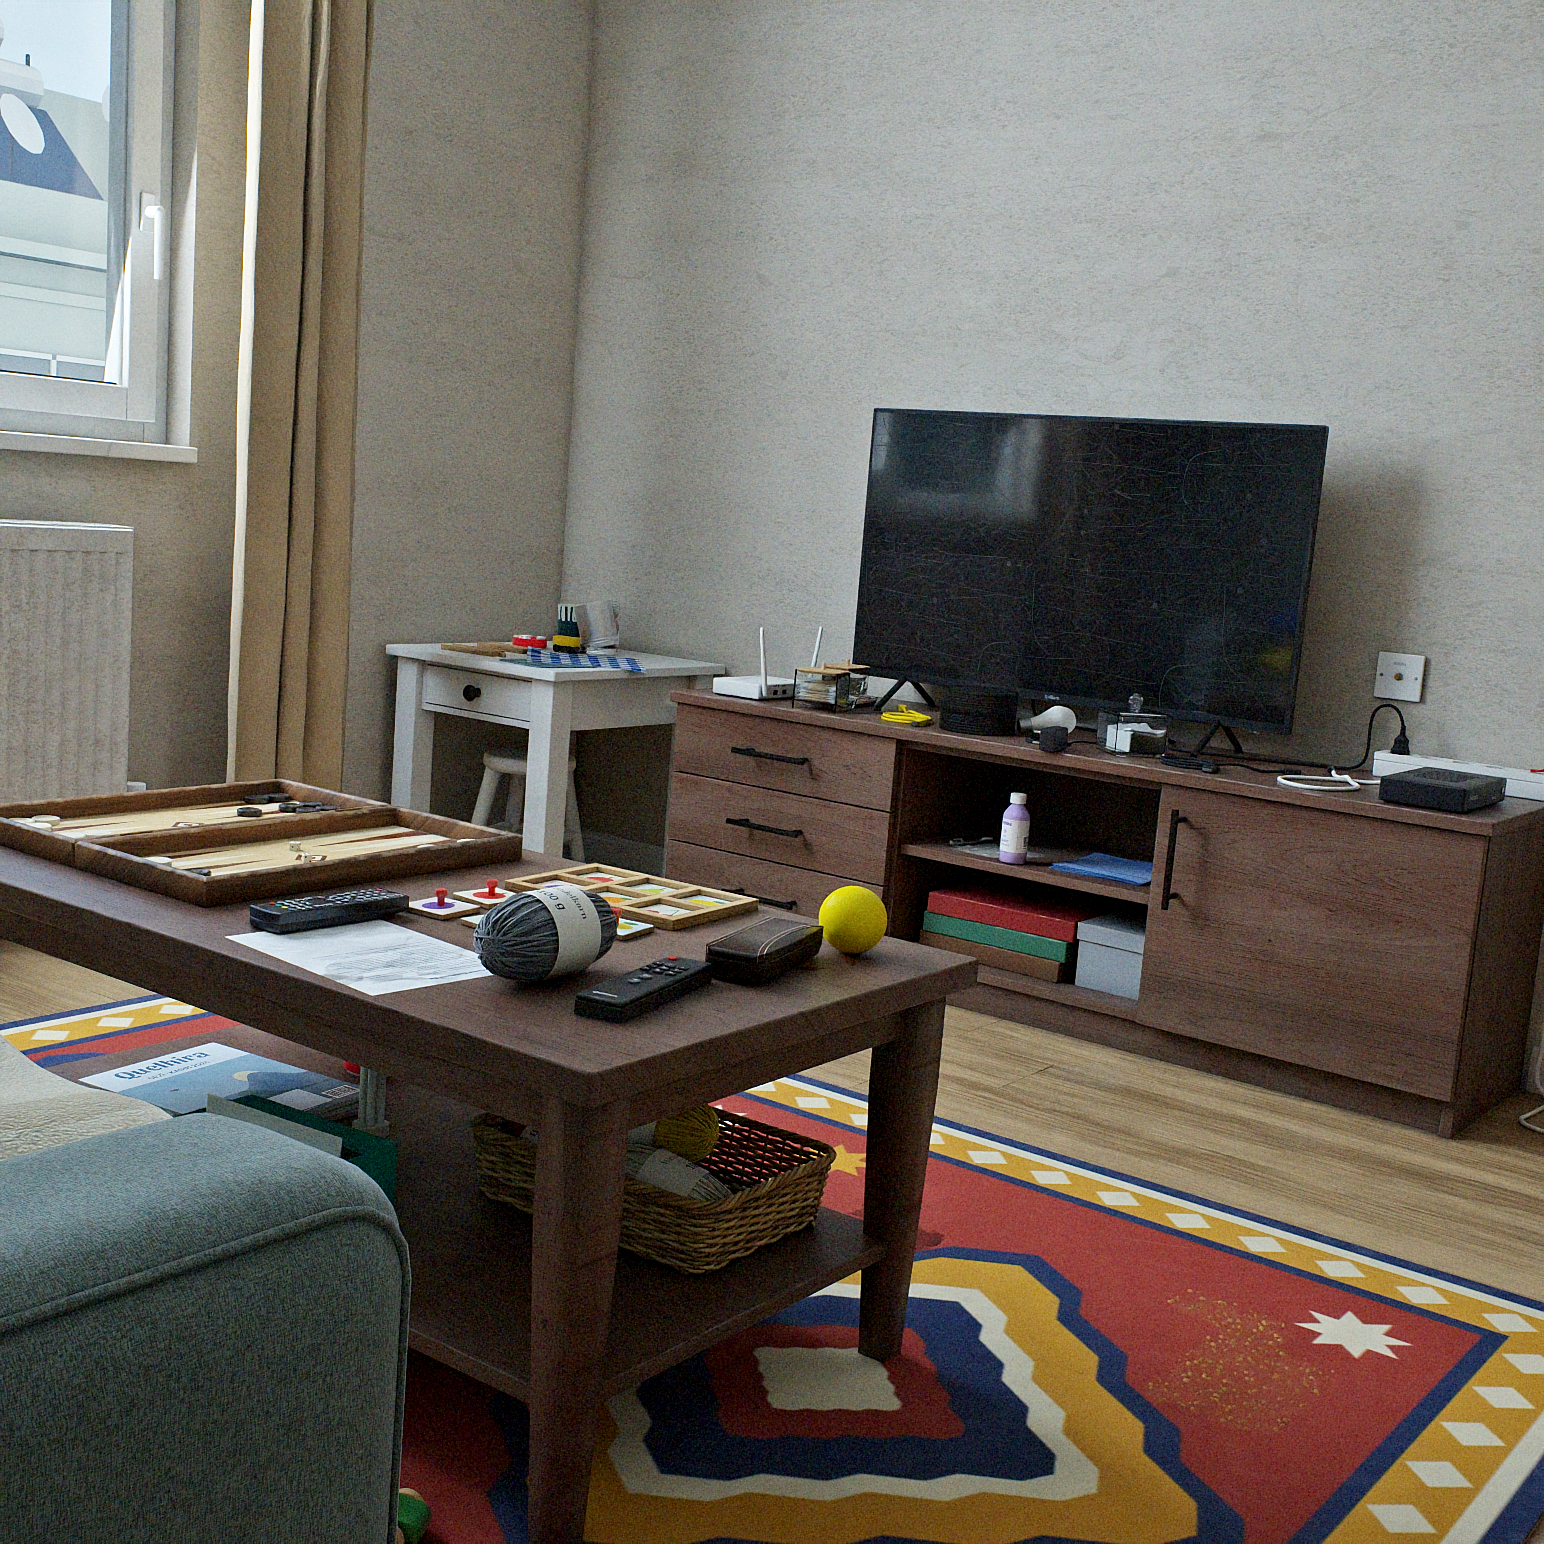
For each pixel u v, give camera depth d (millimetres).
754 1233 1850
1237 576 3255
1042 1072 3043
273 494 3490
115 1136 803
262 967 1681
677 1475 1700
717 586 4141
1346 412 3275
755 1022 1622
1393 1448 1862
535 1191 1526
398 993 1625
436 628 4123
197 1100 2150
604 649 4097
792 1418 1821
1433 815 2818
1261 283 3350
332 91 3486
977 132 3672
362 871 2039
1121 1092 2970
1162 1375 1977
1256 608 3239
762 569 4063
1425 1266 2337
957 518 3584
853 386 3887
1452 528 3181
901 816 3435
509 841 2217
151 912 1843
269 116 3393
